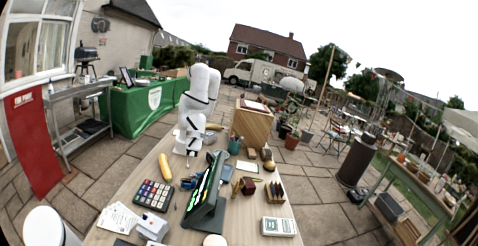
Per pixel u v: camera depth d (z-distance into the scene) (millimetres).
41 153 442
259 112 952
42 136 469
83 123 1296
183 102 587
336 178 2166
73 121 1578
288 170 2201
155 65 7102
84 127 1248
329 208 1493
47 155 521
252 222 486
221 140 1060
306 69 6353
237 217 496
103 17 2182
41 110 447
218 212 488
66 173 781
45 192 400
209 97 763
